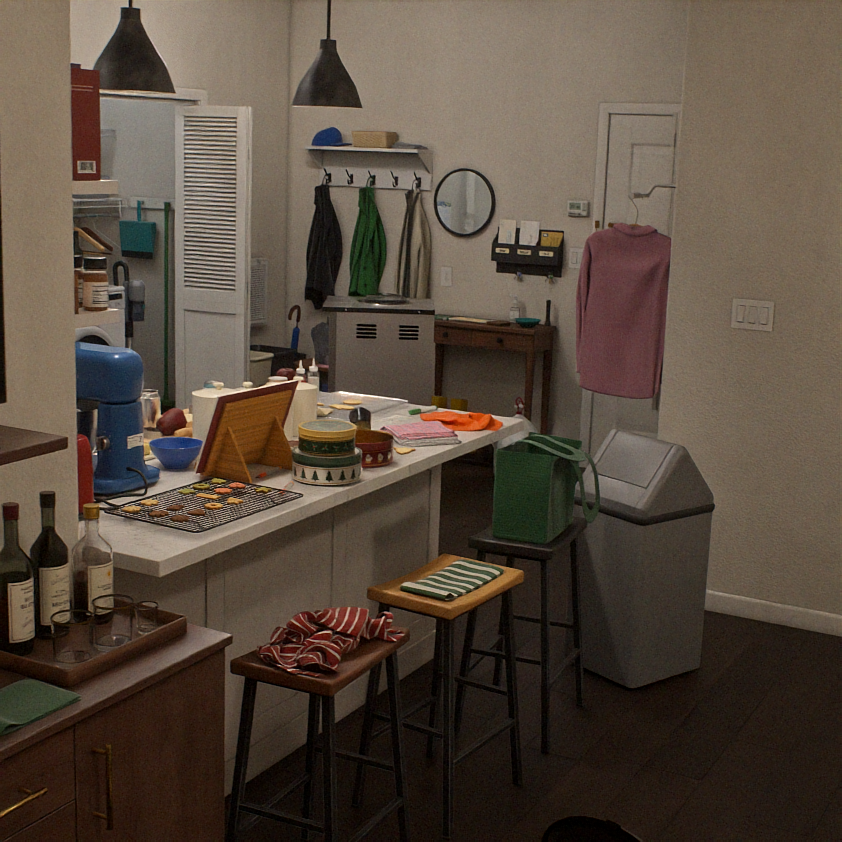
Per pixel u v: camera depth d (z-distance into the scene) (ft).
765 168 16.491
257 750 12.626
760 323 16.794
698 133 16.821
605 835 9.081
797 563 17.108
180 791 8.853
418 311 21.597
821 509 16.846
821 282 16.389
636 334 18.910
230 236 24.701
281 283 28.128
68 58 8.986
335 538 13.451
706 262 17.042
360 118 26.785
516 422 14.660
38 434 8.257
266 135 26.979
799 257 16.468
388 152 26.537
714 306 17.086
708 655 16.154
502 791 12.537
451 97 25.745
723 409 17.250
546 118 24.879
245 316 24.892
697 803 12.430
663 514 14.696
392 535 14.562
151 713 8.469
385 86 26.395
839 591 16.905
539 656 15.938
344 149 26.325
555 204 25.073
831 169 16.113
